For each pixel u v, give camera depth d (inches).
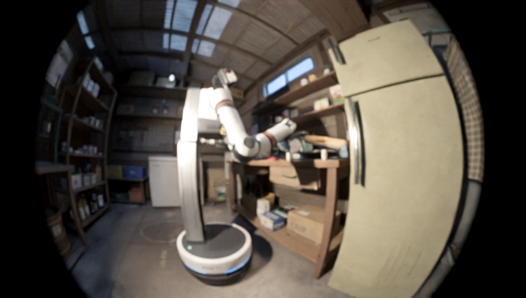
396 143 11.35
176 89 75.50
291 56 63.55
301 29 47.89
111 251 12.61
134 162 67.49
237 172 57.15
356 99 16.73
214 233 30.85
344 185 38.75
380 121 13.50
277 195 69.43
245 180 77.55
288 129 24.28
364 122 15.88
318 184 24.80
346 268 13.92
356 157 15.32
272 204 60.64
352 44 15.00
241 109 113.36
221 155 109.44
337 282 14.00
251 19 41.12
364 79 14.87
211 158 104.34
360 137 16.57
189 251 20.83
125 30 22.36
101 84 25.72
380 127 13.57
